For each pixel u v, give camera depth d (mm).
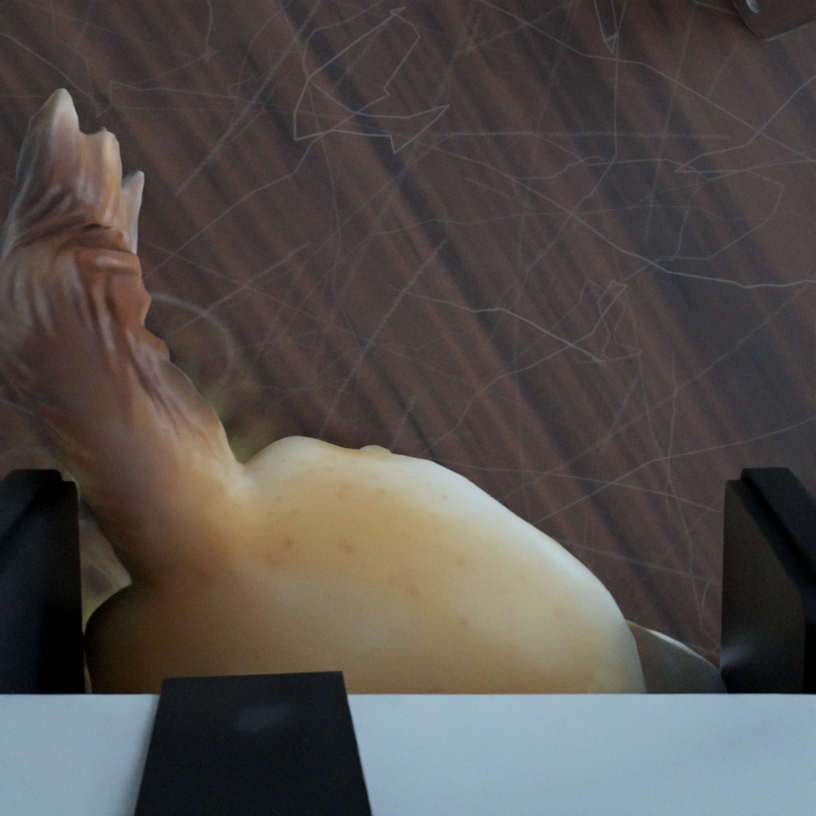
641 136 282
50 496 159
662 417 277
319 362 267
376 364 269
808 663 131
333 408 267
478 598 146
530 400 273
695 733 93
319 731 91
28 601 146
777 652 141
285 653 144
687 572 274
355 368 268
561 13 282
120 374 161
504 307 274
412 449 268
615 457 274
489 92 278
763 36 283
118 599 157
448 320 272
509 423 272
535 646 144
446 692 141
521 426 272
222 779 82
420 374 270
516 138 278
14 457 257
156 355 172
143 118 266
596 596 151
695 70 285
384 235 272
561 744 91
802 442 281
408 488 156
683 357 278
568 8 282
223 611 147
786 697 100
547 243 276
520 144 278
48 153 218
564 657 144
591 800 82
